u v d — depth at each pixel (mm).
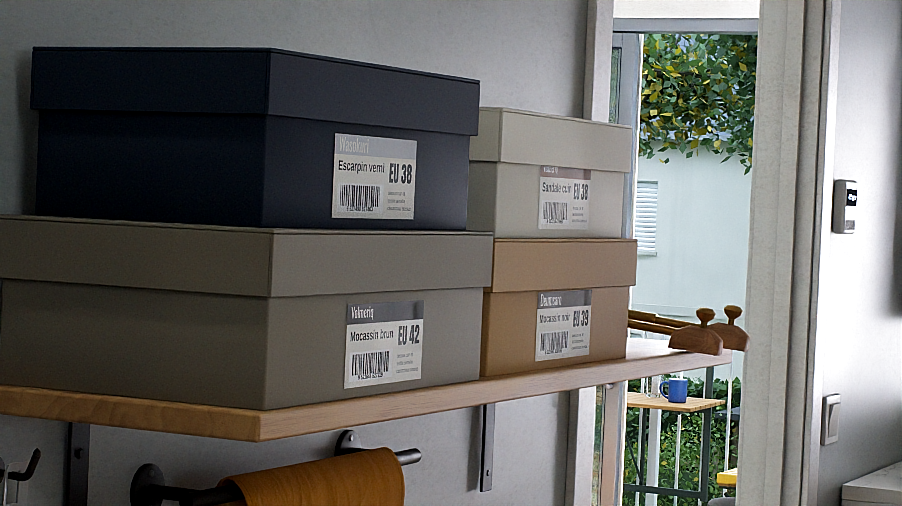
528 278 1735
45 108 1449
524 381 1715
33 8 1481
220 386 1364
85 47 1432
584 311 1858
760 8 3341
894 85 3726
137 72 1411
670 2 6868
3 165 1460
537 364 1772
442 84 1576
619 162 1927
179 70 1394
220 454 1738
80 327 1414
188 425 1360
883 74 3651
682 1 6849
